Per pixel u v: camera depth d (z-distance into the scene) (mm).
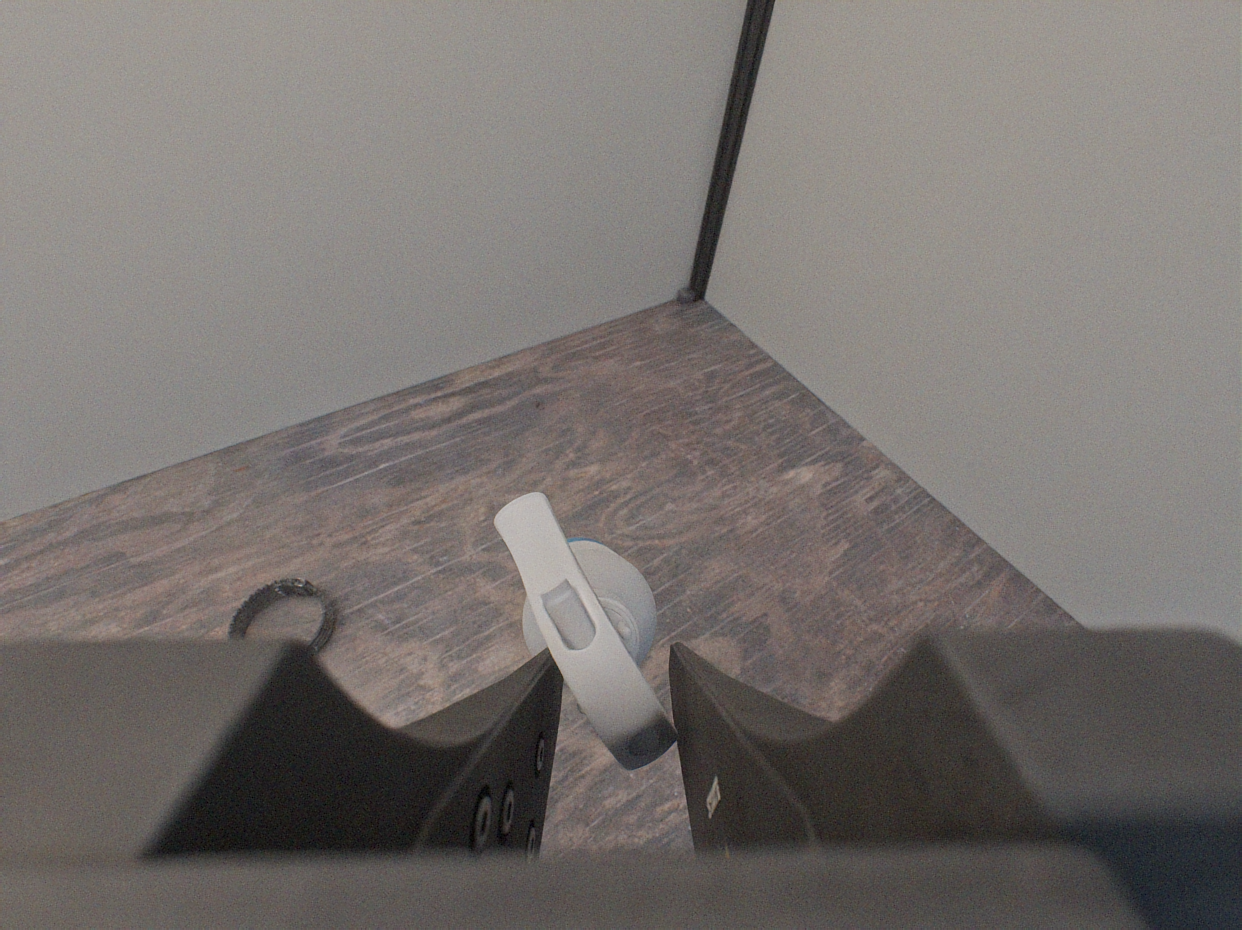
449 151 474
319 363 546
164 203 391
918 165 477
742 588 510
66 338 415
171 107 358
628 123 551
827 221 574
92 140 349
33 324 398
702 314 773
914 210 495
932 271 503
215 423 529
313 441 570
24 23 302
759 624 489
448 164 481
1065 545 501
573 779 400
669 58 527
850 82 497
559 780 399
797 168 579
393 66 409
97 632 433
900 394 584
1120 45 347
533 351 690
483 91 456
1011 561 553
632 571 172
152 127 360
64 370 428
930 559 549
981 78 414
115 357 442
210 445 543
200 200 401
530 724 94
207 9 337
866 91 488
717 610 493
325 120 409
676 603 494
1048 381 459
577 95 502
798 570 527
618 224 634
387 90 418
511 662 448
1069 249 411
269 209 429
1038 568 532
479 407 622
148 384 470
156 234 401
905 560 546
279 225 441
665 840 382
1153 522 436
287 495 527
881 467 622
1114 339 410
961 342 507
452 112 454
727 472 596
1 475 456
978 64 412
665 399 658
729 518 558
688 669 108
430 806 51
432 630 458
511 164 513
